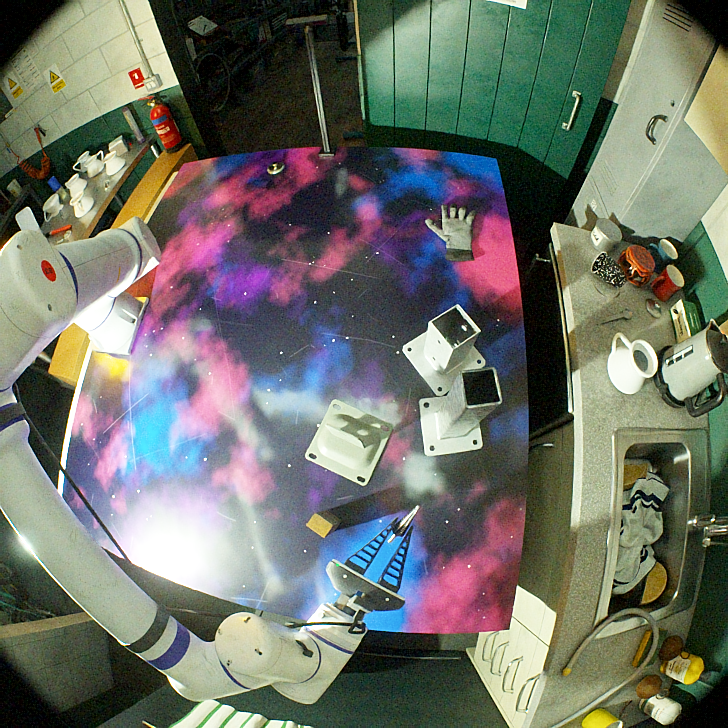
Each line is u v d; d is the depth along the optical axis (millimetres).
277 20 2925
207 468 759
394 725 614
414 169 1093
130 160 1313
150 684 1070
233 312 910
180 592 1344
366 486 736
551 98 939
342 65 3207
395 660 1119
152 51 899
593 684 444
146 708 408
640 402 712
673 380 661
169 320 915
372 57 998
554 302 935
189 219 1067
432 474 739
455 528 692
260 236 1006
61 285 277
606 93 934
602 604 537
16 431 252
